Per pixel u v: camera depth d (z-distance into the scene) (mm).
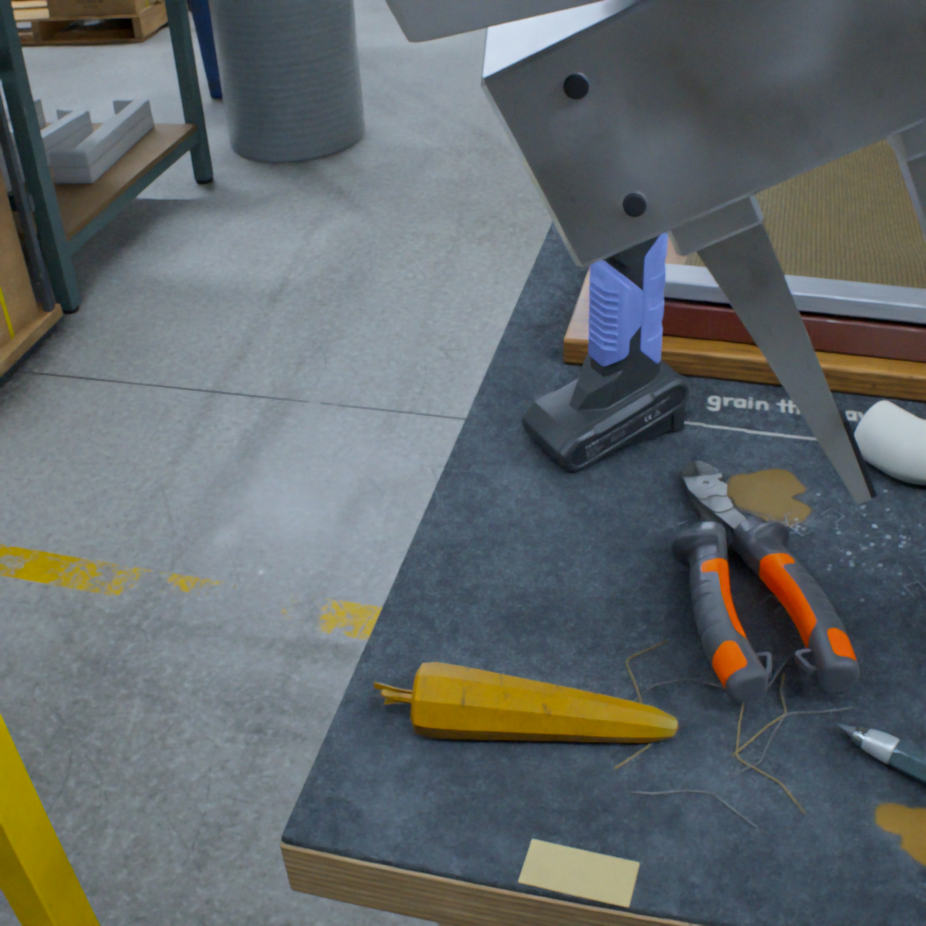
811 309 713
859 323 710
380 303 2630
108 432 2279
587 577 605
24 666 1769
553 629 576
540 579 606
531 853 471
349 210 3051
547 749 516
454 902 478
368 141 3452
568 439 666
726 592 554
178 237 2989
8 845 628
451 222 2953
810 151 271
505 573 612
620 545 624
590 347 669
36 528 2046
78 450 2235
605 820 483
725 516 617
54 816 1534
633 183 280
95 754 1621
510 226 2915
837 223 824
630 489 662
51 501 2108
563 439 667
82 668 1761
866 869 452
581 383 678
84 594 1898
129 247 2962
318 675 1726
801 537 619
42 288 2542
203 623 1829
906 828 465
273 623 1821
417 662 564
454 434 2202
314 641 1784
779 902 444
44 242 2576
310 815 494
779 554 575
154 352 2518
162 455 2204
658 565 609
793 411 714
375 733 529
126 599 1883
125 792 1564
